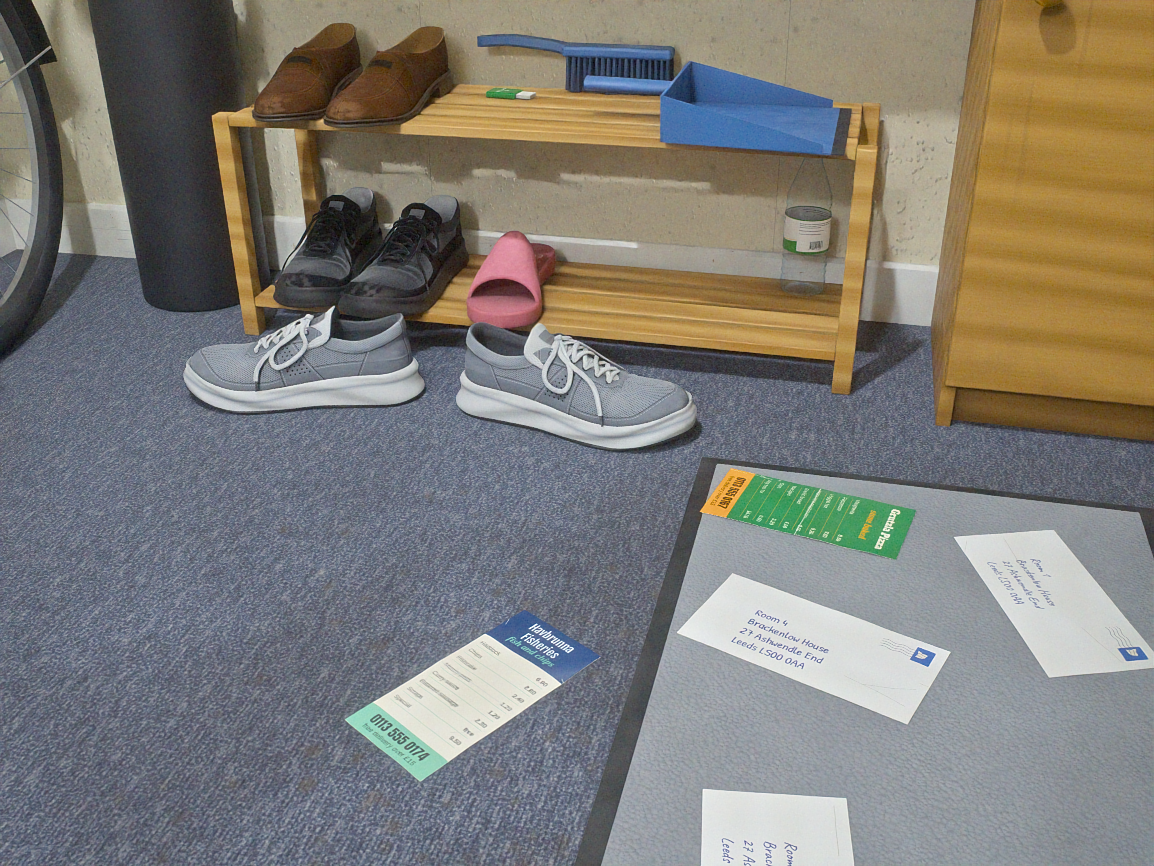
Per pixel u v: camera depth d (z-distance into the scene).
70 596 1.124
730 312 1.573
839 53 1.538
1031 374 1.328
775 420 1.426
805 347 1.471
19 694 0.998
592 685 1.005
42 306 1.783
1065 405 1.377
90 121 1.876
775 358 1.583
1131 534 1.183
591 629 1.073
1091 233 1.236
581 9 1.596
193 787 0.903
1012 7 1.150
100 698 0.994
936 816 0.858
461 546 1.194
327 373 1.451
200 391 1.459
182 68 1.582
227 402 1.452
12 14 1.667
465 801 0.889
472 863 0.836
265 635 1.069
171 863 0.837
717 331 1.517
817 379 1.525
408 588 1.132
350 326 1.489
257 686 1.007
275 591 1.129
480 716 0.970
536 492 1.285
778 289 1.644
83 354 1.623
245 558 1.179
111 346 1.645
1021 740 0.926
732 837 0.842
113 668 1.029
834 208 1.641
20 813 0.878
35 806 0.884
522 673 1.017
